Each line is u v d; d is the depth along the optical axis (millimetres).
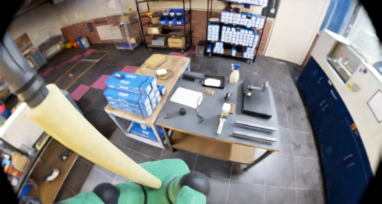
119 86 1125
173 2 3239
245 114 1202
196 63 3269
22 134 801
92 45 4841
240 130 1089
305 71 2322
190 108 1268
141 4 3456
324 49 1654
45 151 1457
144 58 3556
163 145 1584
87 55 4139
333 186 1023
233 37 2845
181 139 1626
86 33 4634
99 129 2005
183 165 655
